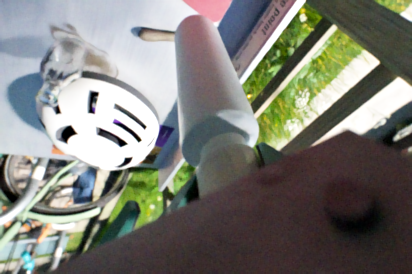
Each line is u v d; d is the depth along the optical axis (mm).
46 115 349
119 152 422
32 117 431
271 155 76
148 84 466
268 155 78
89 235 2833
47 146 500
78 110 358
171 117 568
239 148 85
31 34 326
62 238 1856
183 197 80
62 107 350
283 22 367
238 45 469
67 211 1071
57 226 1704
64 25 332
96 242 3014
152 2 349
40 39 335
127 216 81
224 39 446
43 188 1045
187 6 372
